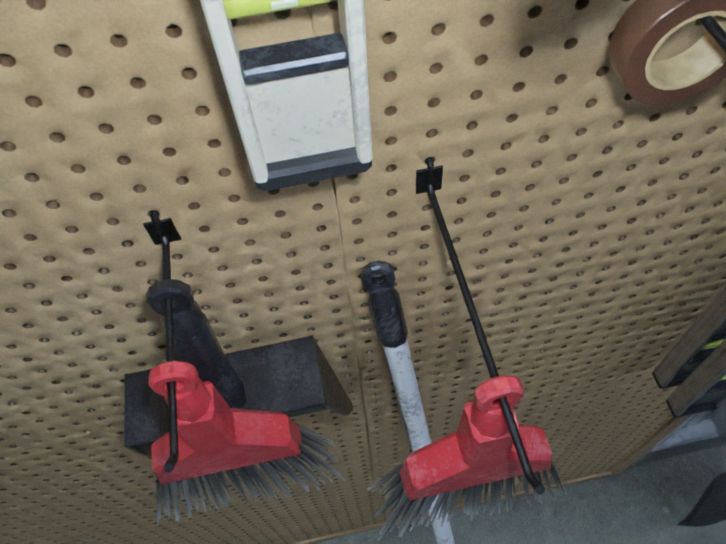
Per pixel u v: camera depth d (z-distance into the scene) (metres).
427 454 0.442
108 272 0.446
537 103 0.389
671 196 0.518
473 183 0.445
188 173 0.379
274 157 0.309
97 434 0.689
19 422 0.623
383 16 0.314
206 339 0.435
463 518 1.634
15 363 0.526
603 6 0.336
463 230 0.493
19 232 0.392
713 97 0.419
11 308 0.465
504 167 0.436
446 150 0.409
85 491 0.846
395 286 0.547
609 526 1.608
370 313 0.579
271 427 0.461
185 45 0.305
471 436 0.384
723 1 0.271
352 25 0.247
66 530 0.989
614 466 1.488
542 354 0.760
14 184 0.358
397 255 0.505
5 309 0.459
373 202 0.440
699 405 0.778
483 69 0.357
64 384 0.575
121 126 0.338
